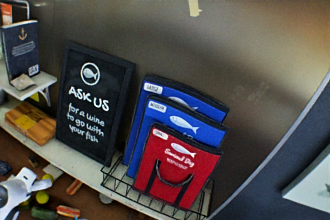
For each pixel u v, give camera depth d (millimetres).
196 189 593
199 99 543
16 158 897
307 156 540
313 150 521
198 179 582
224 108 538
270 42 412
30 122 702
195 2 419
